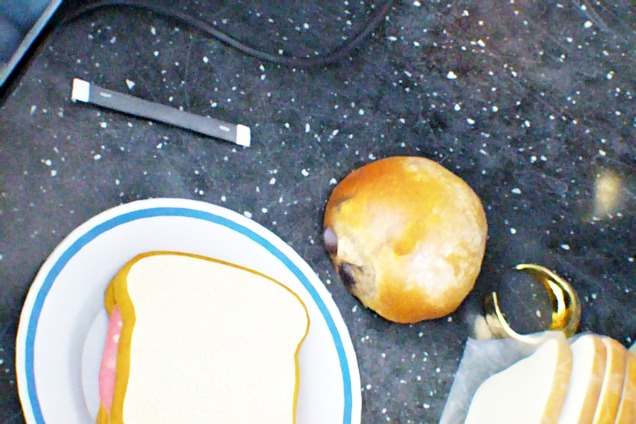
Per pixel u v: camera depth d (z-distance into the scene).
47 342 0.782
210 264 0.818
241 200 0.893
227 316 0.810
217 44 0.928
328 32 0.921
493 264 0.969
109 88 0.878
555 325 0.964
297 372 0.816
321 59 0.917
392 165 0.902
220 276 0.818
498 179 0.963
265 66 0.940
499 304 0.959
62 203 0.835
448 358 0.923
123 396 0.762
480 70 0.895
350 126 0.954
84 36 0.883
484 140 0.940
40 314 0.784
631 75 0.852
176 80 0.903
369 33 0.887
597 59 0.852
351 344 0.893
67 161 0.847
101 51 0.885
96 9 0.895
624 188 0.924
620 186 0.924
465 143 0.949
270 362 0.810
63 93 0.862
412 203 0.878
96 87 0.868
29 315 0.779
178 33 0.917
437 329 0.928
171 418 0.770
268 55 0.933
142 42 0.902
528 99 0.898
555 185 0.946
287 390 0.808
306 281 0.871
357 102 0.960
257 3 0.927
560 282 0.970
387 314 0.895
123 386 0.765
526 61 0.875
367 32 0.887
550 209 0.965
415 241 0.878
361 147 0.952
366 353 0.895
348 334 0.894
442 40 0.889
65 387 0.780
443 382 0.915
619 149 0.900
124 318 0.789
